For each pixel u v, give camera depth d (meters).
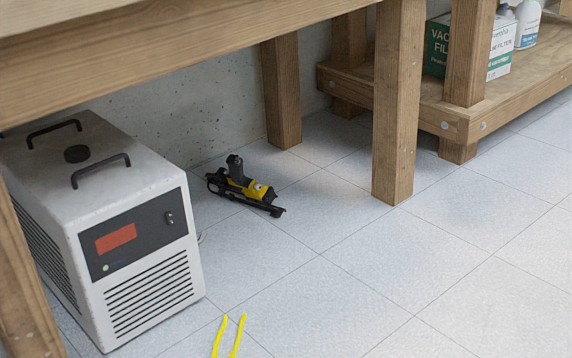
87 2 0.808
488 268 1.450
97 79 0.914
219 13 1.013
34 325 1.056
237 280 1.473
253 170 1.914
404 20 1.403
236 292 1.436
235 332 1.327
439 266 1.468
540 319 1.301
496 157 1.884
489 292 1.381
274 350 1.276
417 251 1.521
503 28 1.825
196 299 1.394
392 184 1.654
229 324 1.349
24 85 0.845
